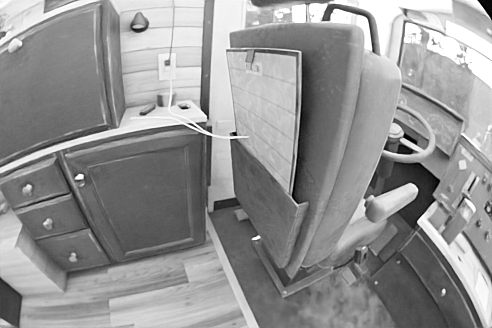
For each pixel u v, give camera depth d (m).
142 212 0.751
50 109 0.359
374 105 0.202
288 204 0.407
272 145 0.394
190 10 0.512
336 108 0.232
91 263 0.813
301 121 0.320
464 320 0.273
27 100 0.299
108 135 0.516
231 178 1.190
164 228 0.857
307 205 0.386
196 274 0.980
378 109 0.205
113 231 0.748
